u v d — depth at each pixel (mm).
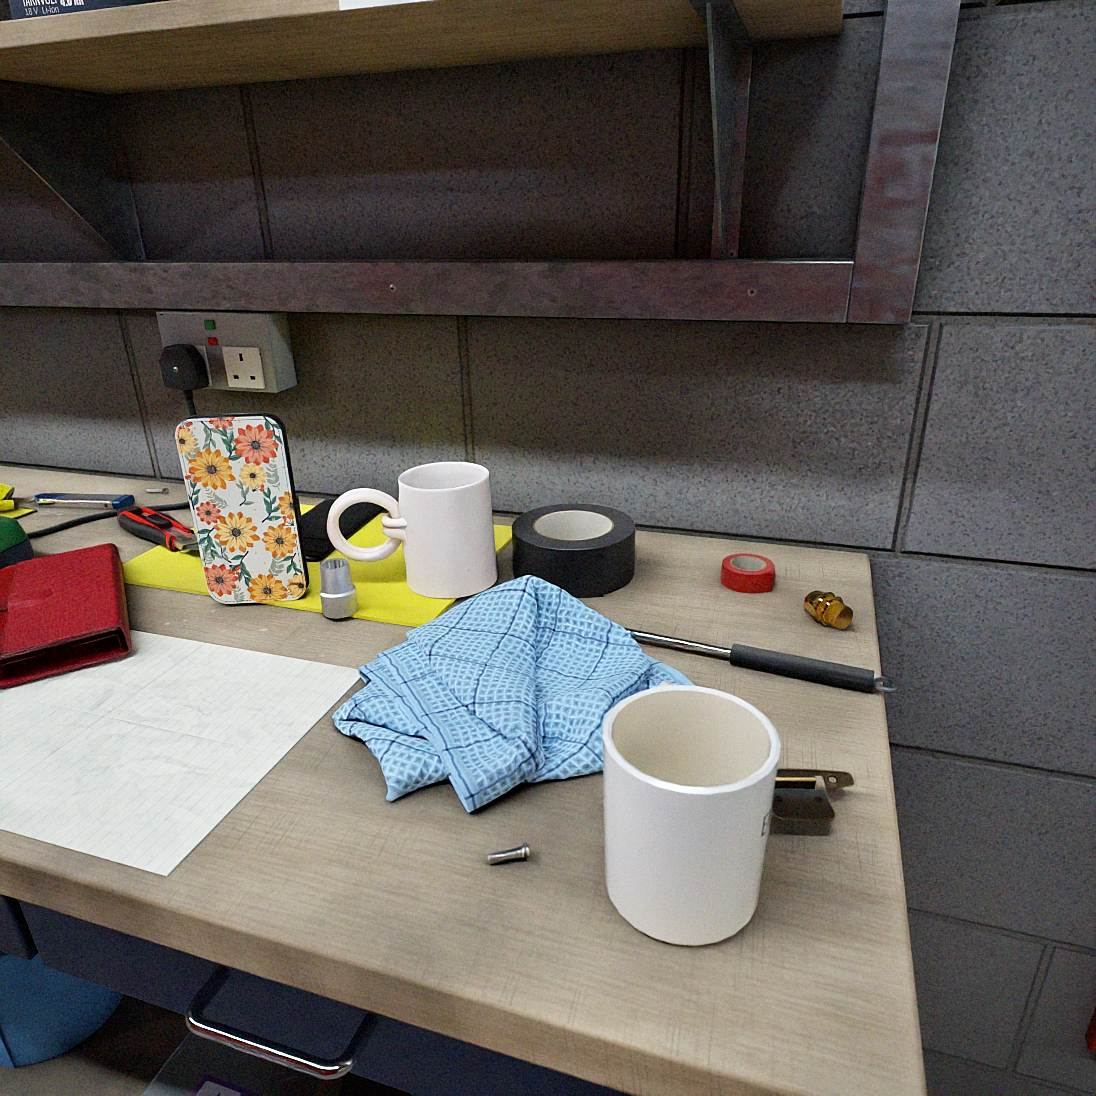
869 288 658
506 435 860
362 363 881
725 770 412
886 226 638
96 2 640
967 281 669
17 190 938
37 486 1035
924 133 606
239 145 828
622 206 732
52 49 610
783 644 627
